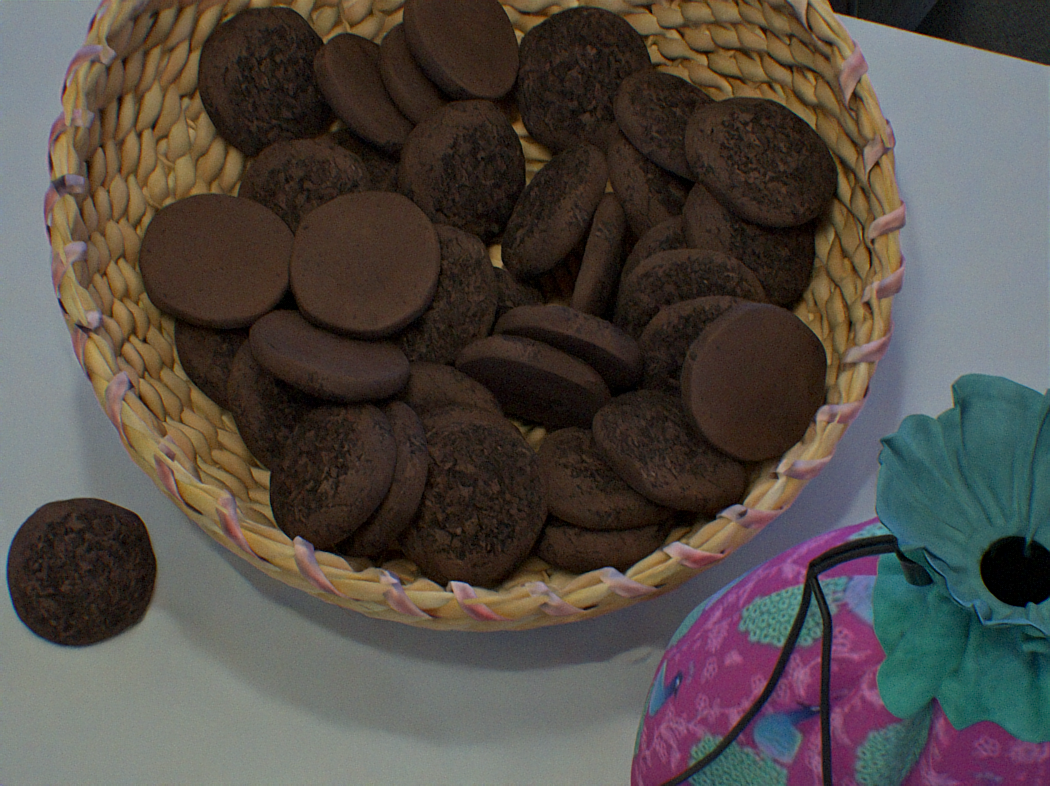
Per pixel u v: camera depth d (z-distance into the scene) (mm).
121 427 961
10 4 1217
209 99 1080
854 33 1206
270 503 1021
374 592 951
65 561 1064
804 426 1032
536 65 1113
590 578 962
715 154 1046
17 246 1155
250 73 1081
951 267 1146
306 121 1101
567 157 1080
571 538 1022
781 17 1083
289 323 1035
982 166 1171
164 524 1090
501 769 1038
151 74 1065
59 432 1111
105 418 1114
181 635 1066
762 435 1024
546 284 1113
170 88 1079
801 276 1070
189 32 1075
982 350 1126
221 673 1058
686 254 1033
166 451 957
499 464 1008
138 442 960
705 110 1063
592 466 1025
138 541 1073
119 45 1035
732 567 1078
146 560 1070
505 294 1076
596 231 1050
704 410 1008
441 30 1085
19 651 1063
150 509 1093
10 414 1115
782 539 1084
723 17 1104
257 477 1047
